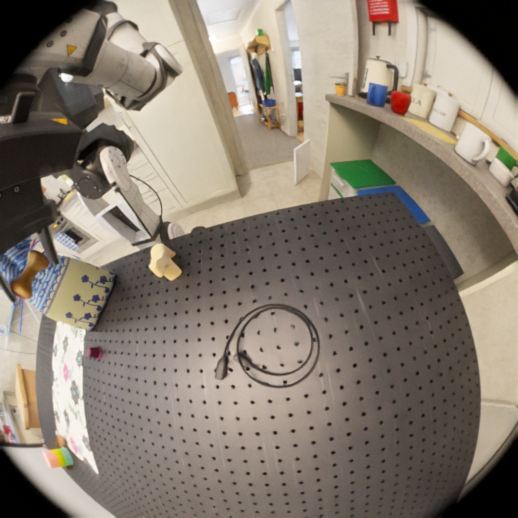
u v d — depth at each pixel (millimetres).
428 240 217
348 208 287
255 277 259
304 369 183
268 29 776
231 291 256
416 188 597
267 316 227
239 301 246
